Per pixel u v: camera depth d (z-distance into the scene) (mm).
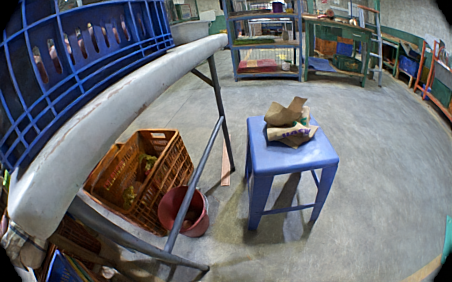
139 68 193
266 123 569
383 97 1333
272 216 694
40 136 66
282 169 412
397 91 1425
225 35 467
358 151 859
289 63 1820
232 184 880
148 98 173
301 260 497
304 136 454
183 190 701
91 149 102
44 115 75
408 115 989
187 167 924
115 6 124
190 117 1526
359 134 973
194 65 284
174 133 850
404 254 261
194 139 1249
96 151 107
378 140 877
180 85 2374
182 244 641
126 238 183
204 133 1288
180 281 493
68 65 89
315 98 1464
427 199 363
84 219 122
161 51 252
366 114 1139
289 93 1609
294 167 408
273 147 473
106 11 115
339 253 460
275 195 779
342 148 915
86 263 485
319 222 608
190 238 663
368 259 370
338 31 1322
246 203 775
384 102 1247
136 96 153
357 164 788
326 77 1889
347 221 560
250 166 871
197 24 375
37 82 58
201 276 512
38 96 64
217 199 820
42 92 64
